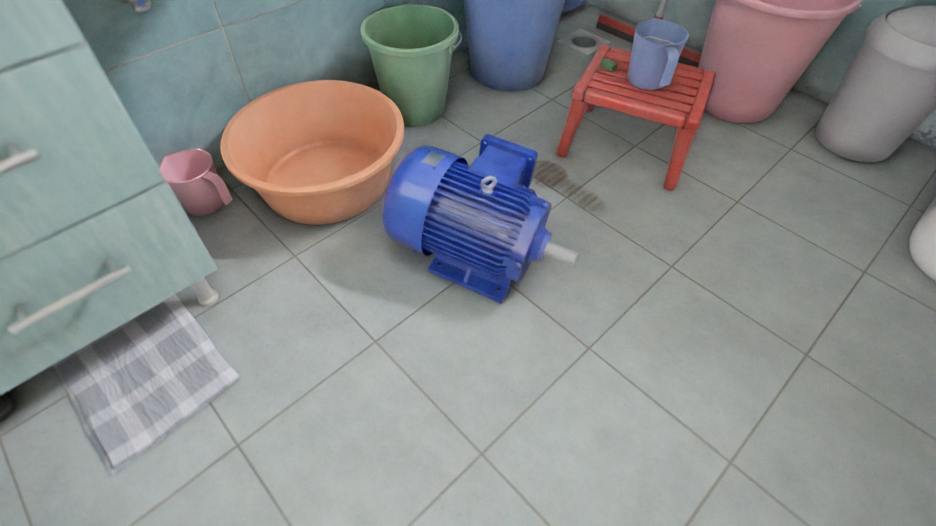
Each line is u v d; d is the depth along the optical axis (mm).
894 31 1158
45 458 867
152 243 843
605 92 1211
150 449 877
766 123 1465
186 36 1100
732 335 1021
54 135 657
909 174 1327
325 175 1319
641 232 1197
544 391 946
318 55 1350
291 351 997
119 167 736
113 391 939
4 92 596
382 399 935
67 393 942
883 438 890
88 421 900
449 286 1099
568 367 977
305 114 1343
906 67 1155
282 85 1327
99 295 830
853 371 971
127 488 837
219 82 1207
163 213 826
